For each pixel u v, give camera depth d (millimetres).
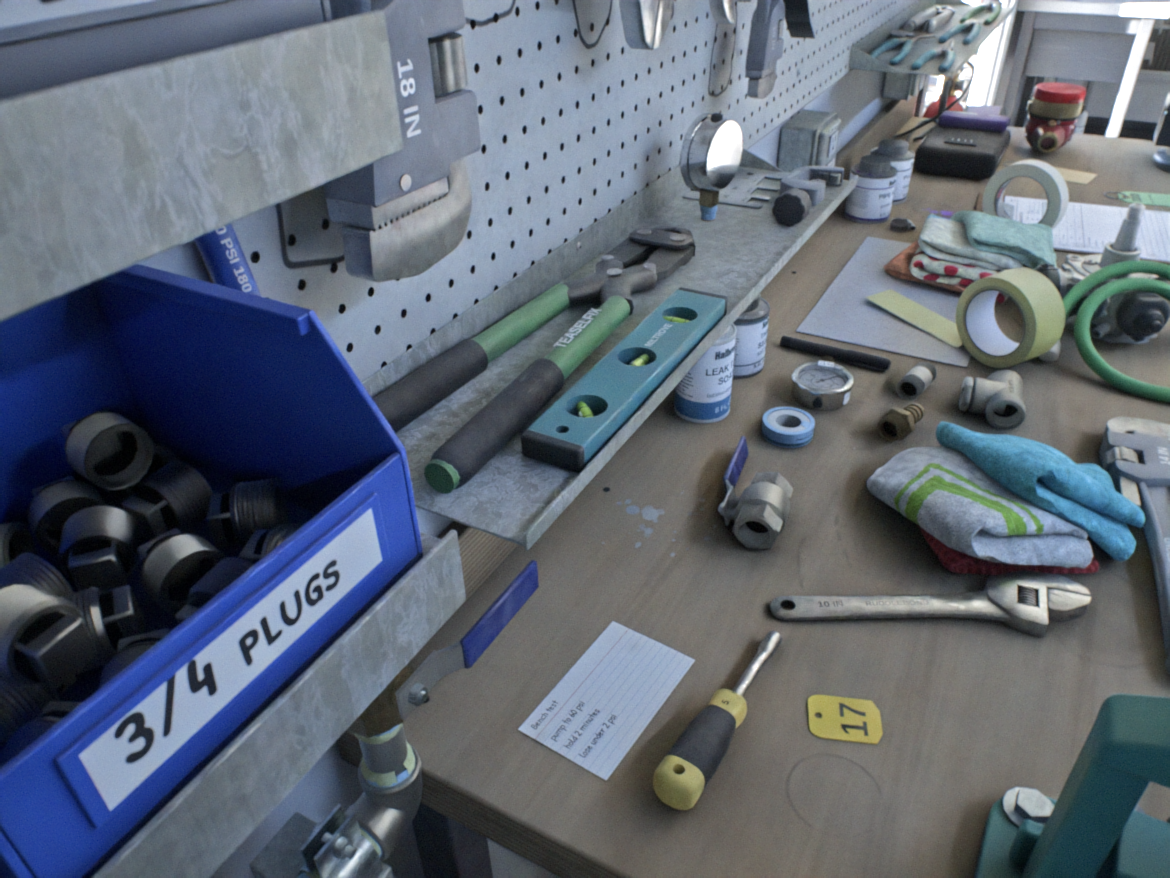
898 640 695
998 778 593
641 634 707
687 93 850
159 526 338
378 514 306
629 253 734
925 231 1223
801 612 712
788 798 585
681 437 937
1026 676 663
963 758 606
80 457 321
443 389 561
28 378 345
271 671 282
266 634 271
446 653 490
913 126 1876
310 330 301
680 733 629
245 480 376
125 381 383
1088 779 422
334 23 225
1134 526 799
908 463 824
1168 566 728
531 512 479
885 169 1387
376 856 524
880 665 675
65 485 339
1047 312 975
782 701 650
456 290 603
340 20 227
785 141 1215
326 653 294
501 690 665
